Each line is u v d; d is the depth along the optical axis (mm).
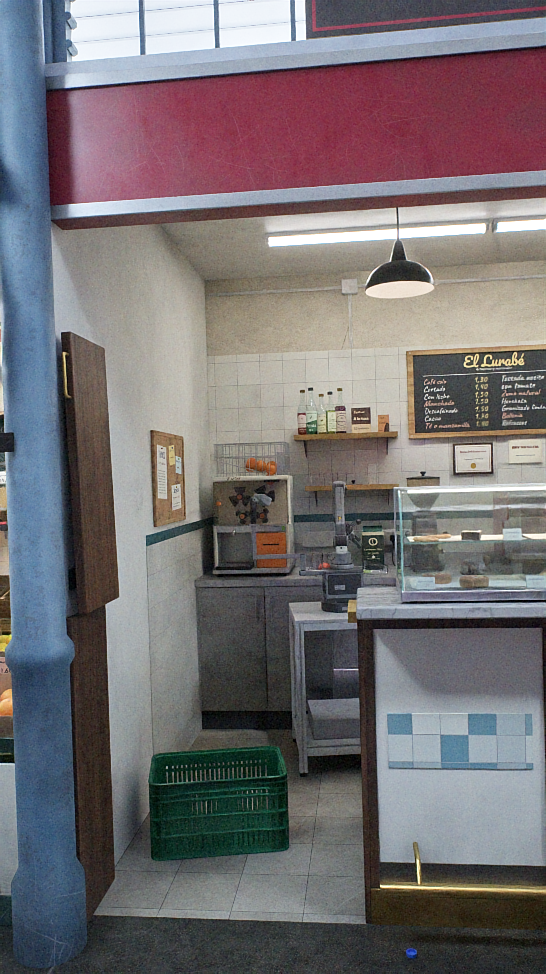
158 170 2472
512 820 2509
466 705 2517
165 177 2470
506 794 2509
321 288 4983
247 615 4513
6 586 3428
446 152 2373
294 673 4325
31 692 2383
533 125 2343
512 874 2531
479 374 4881
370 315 4977
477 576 2468
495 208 3866
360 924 2556
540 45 2324
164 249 4038
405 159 2387
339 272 4992
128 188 2484
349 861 2975
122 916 2645
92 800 2683
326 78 2407
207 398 5081
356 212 3863
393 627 2522
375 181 2398
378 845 2548
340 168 2409
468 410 4894
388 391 4968
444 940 2455
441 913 2526
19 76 2358
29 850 2399
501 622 2484
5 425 2407
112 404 3111
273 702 4509
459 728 2517
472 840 2525
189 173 2461
